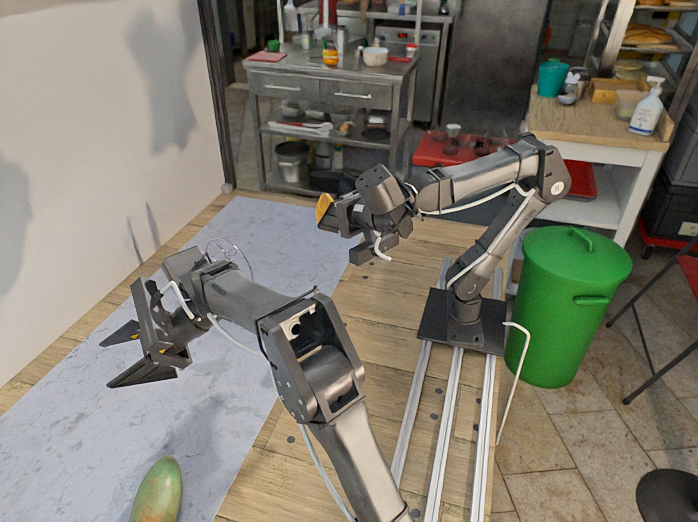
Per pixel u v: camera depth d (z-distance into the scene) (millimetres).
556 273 1654
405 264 1372
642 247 2730
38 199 1010
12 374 1029
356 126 2997
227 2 6006
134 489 835
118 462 874
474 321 1121
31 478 851
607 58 2246
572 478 1672
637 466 1714
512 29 3580
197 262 779
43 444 903
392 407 976
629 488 1649
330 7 3428
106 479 849
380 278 1318
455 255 1410
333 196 3056
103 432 923
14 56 913
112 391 1000
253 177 3501
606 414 1885
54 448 897
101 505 813
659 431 1830
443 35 3748
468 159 2714
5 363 1008
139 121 1250
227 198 1672
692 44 2266
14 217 967
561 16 6555
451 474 863
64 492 831
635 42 2316
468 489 842
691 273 1859
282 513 805
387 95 2589
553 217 1979
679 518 1538
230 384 1016
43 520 795
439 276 1296
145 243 1357
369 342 1122
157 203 1376
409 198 881
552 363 1886
